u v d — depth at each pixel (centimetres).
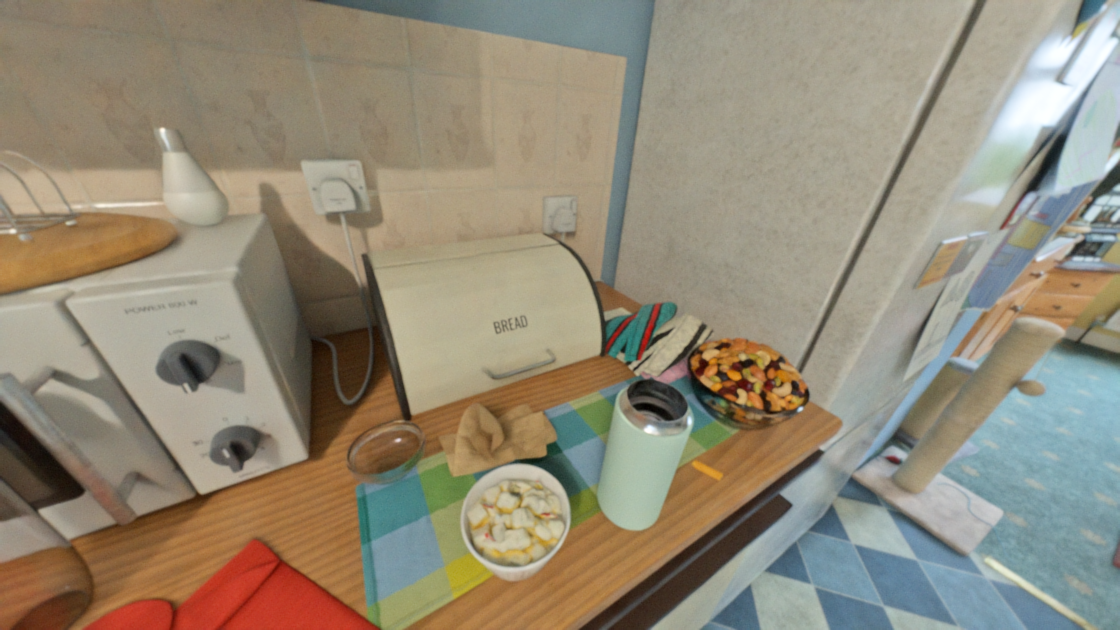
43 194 46.0
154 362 32.0
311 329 69.4
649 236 87.9
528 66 68.5
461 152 69.1
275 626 30.4
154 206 51.4
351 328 73.3
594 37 73.2
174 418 34.7
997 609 112.8
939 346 80.4
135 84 45.8
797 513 97.5
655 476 34.0
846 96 50.1
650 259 89.3
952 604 113.4
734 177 66.3
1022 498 148.9
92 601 31.7
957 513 138.8
